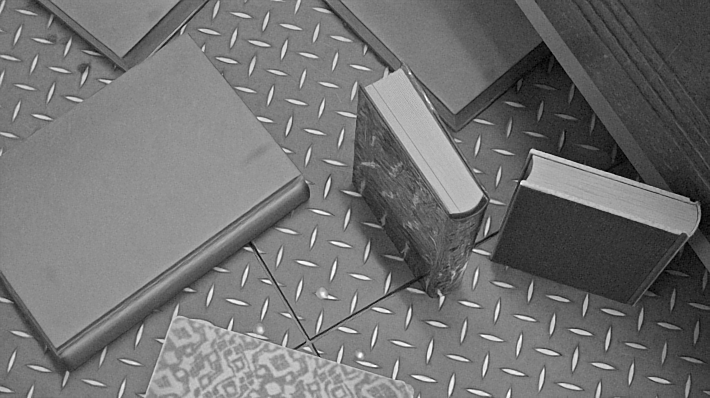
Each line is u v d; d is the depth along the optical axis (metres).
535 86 1.274
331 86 1.270
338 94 1.267
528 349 1.179
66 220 1.174
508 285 1.200
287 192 1.188
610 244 1.077
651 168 1.115
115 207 1.179
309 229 1.217
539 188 1.024
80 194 1.183
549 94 1.271
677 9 0.933
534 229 1.102
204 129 1.208
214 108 1.216
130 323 1.157
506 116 1.262
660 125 1.043
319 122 1.256
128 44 1.237
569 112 1.264
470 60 1.238
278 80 1.271
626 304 1.196
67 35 1.285
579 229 1.070
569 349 1.180
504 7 1.259
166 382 1.128
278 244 1.211
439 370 1.171
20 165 1.192
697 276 1.207
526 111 1.264
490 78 1.232
